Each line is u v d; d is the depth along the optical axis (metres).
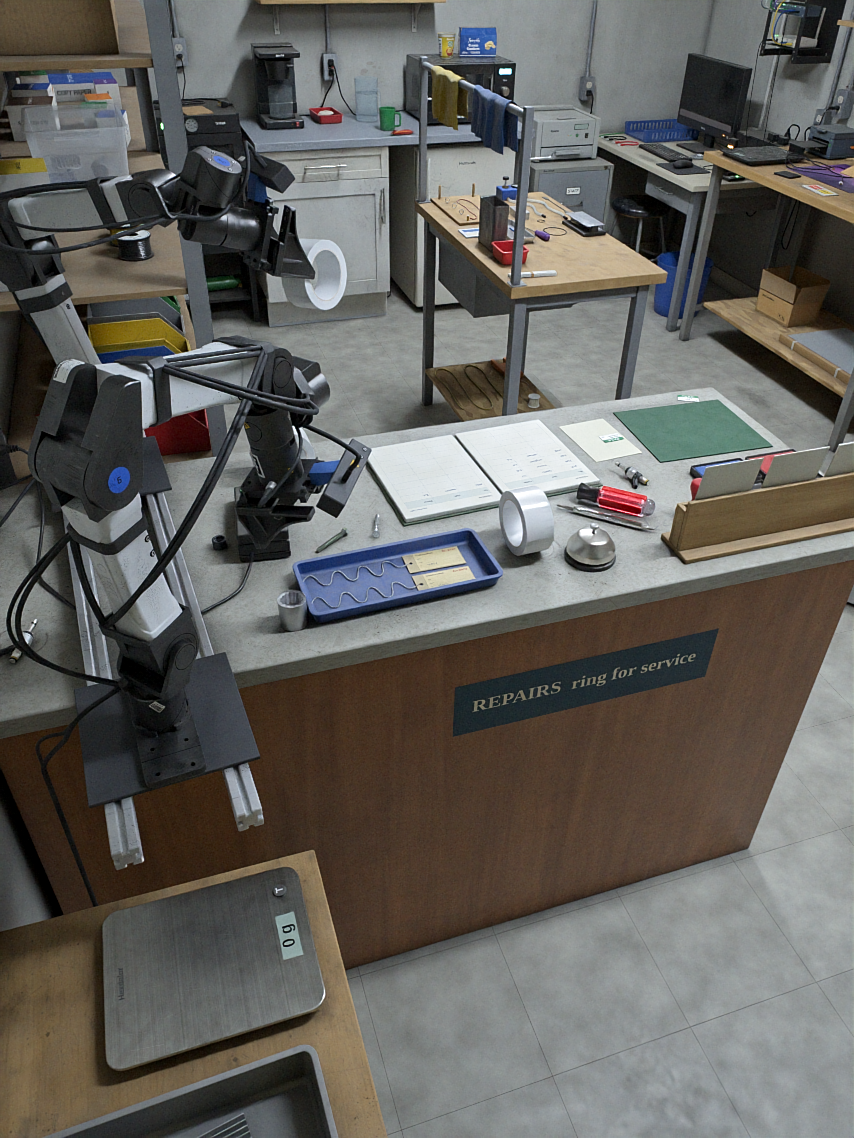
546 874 1.879
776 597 1.562
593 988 1.830
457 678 1.422
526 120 2.413
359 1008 1.788
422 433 1.759
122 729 1.076
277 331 4.543
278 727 1.359
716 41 4.865
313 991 1.039
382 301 4.701
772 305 4.248
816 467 1.430
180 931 1.096
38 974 1.071
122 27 1.656
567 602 1.345
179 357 0.869
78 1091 0.968
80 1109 0.954
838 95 4.059
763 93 4.588
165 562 0.866
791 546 1.473
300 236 4.310
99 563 0.907
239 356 0.923
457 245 3.064
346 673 1.336
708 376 4.210
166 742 1.048
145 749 1.039
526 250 2.830
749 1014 1.794
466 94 2.855
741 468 1.373
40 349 2.211
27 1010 1.037
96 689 1.129
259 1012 1.018
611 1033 1.758
